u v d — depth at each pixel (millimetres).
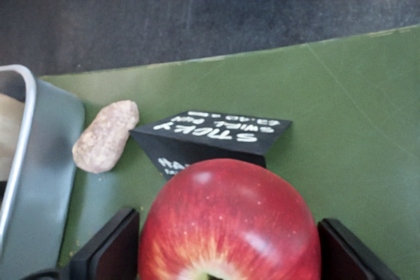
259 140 163
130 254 107
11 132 256
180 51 1432
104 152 250
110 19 1708
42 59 1914
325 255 103
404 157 181
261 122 207
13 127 256
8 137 256
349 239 92
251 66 239
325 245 103
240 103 236
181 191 99
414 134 181
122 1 1691
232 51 1298
